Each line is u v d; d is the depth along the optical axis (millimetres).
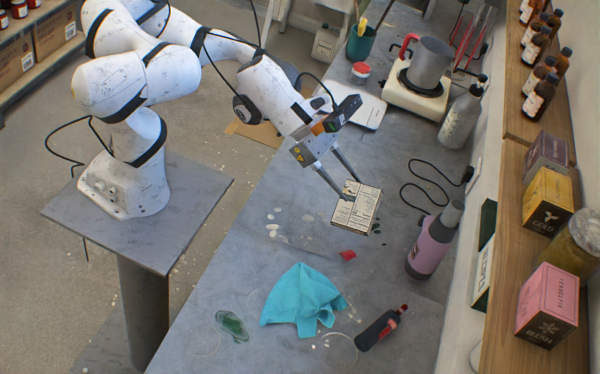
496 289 732
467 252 1195
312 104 1100
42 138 2487
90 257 2098
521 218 848
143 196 1131
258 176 2618
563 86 1226
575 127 1084
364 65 1713
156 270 1078
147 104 967
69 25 2785
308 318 1092
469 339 997
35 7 2439
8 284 1922
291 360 1024
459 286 1145
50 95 2713
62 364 1766
